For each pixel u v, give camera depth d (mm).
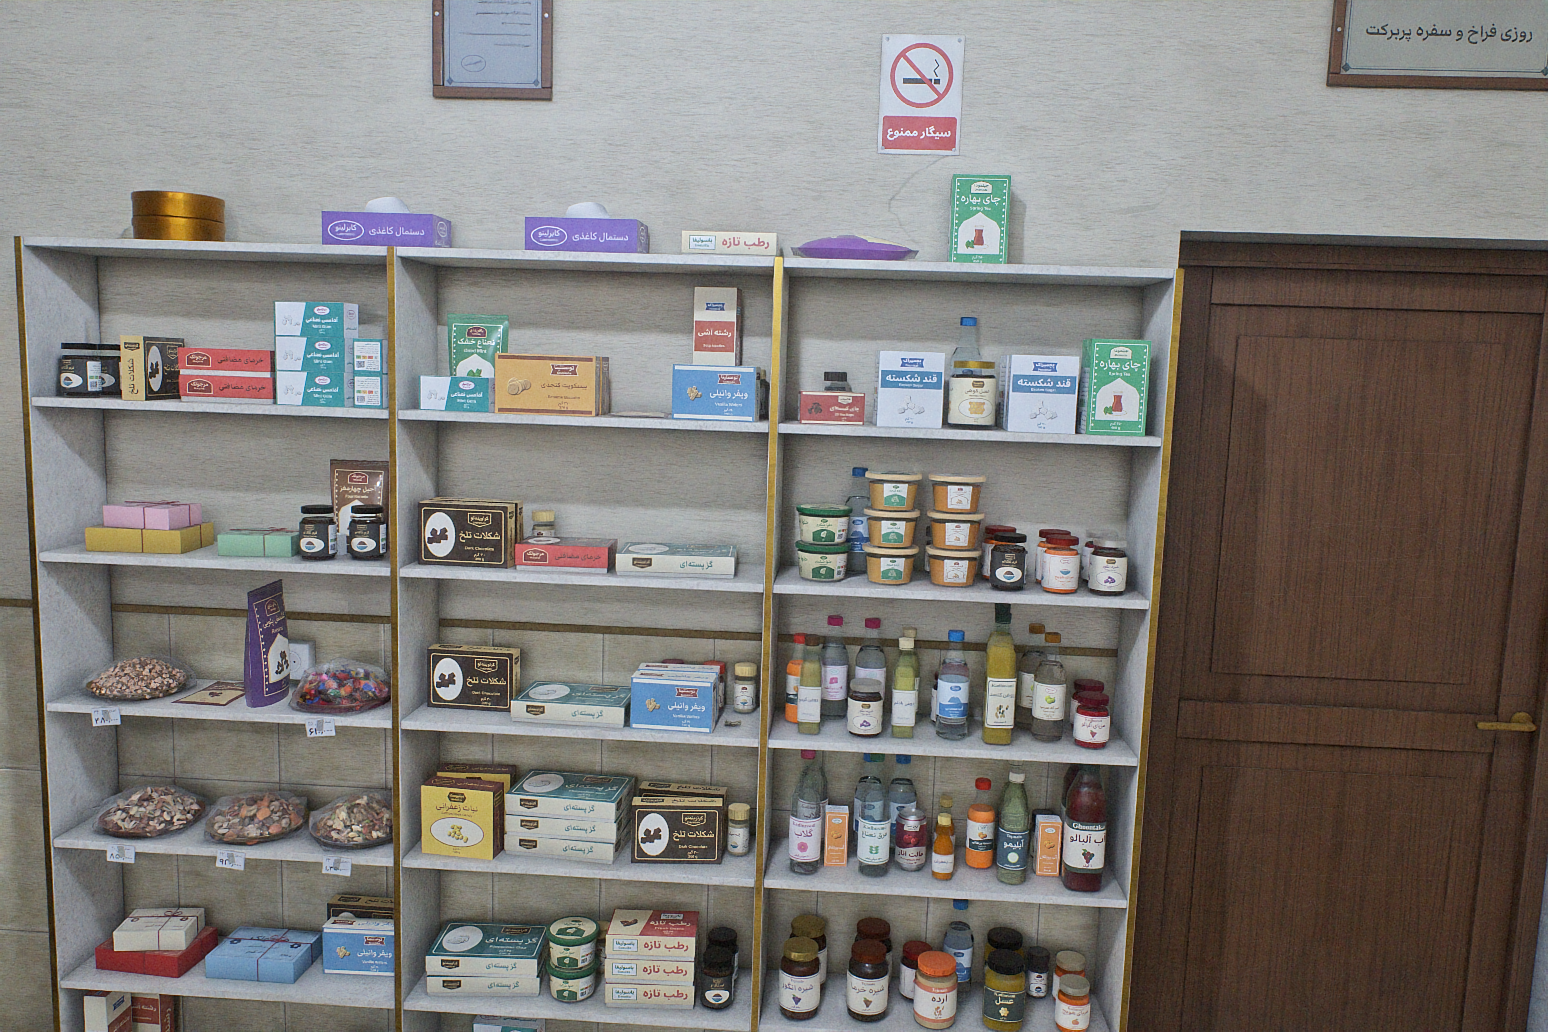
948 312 2444
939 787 2575
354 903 2621
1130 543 2435
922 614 2528
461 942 2542
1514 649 2668
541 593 2571
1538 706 2668
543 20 2401
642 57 2415
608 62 2420
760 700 2333
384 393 2350
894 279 2433
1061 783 2558
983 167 2403
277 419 2556
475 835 2430
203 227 2351
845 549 2336
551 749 2616
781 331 2249
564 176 2454
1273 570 2685
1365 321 2609
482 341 2435
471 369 2434
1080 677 2526
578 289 2483
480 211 2474
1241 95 2356
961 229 2318
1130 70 2363
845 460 2496
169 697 2490
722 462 2512
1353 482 2649
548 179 2457
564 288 2484
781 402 2343
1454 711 2708
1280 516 2668
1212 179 2380
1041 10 2358
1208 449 2665
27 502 2366
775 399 2252
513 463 2538
